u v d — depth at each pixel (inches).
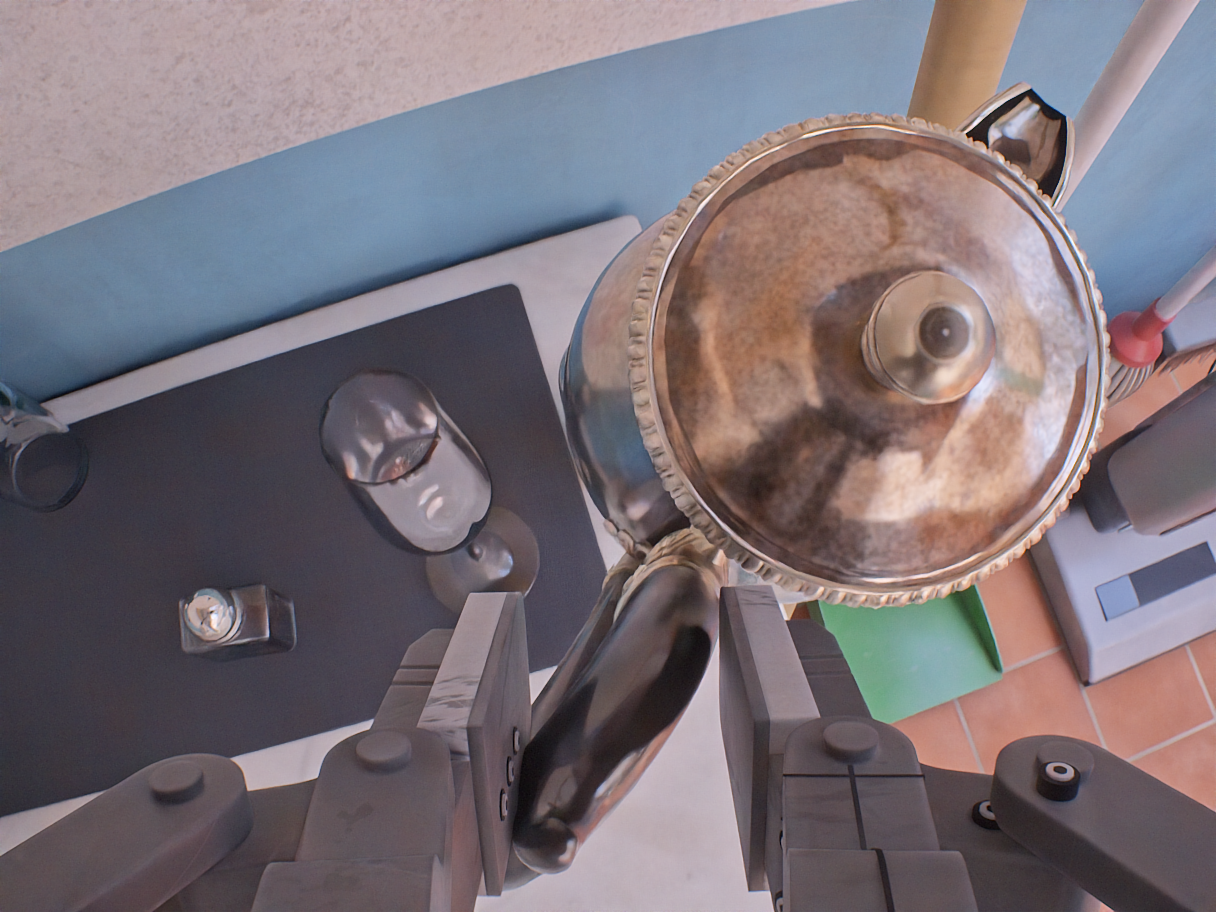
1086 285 4.98
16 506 21.33
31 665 20.01
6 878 2.50
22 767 19.22
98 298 20.09
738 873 18.26
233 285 21.54
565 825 3.97
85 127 15.37
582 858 18.48
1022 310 4.85
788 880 2.34
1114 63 16.95
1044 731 50.51
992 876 2.84
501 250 24.03
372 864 2.38
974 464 4.84
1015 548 5.00
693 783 18.91
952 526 4.96
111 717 19.58
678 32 18.26
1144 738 50.01
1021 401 4.84
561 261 23.02
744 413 4.94
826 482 4.89
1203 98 26.98
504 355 22.13
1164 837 2.51
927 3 19.38
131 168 16.77
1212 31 23.37
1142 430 45.77
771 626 4.26
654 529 8.40
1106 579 50.18
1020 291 4.86
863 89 21.92
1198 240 39.90
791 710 3.52
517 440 21.42
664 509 8.12
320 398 21.95
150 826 2.79
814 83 21.17
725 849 18.43
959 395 4.17
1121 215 34.28
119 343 22.04
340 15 15.18
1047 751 2.93
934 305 4.03
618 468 8.33
